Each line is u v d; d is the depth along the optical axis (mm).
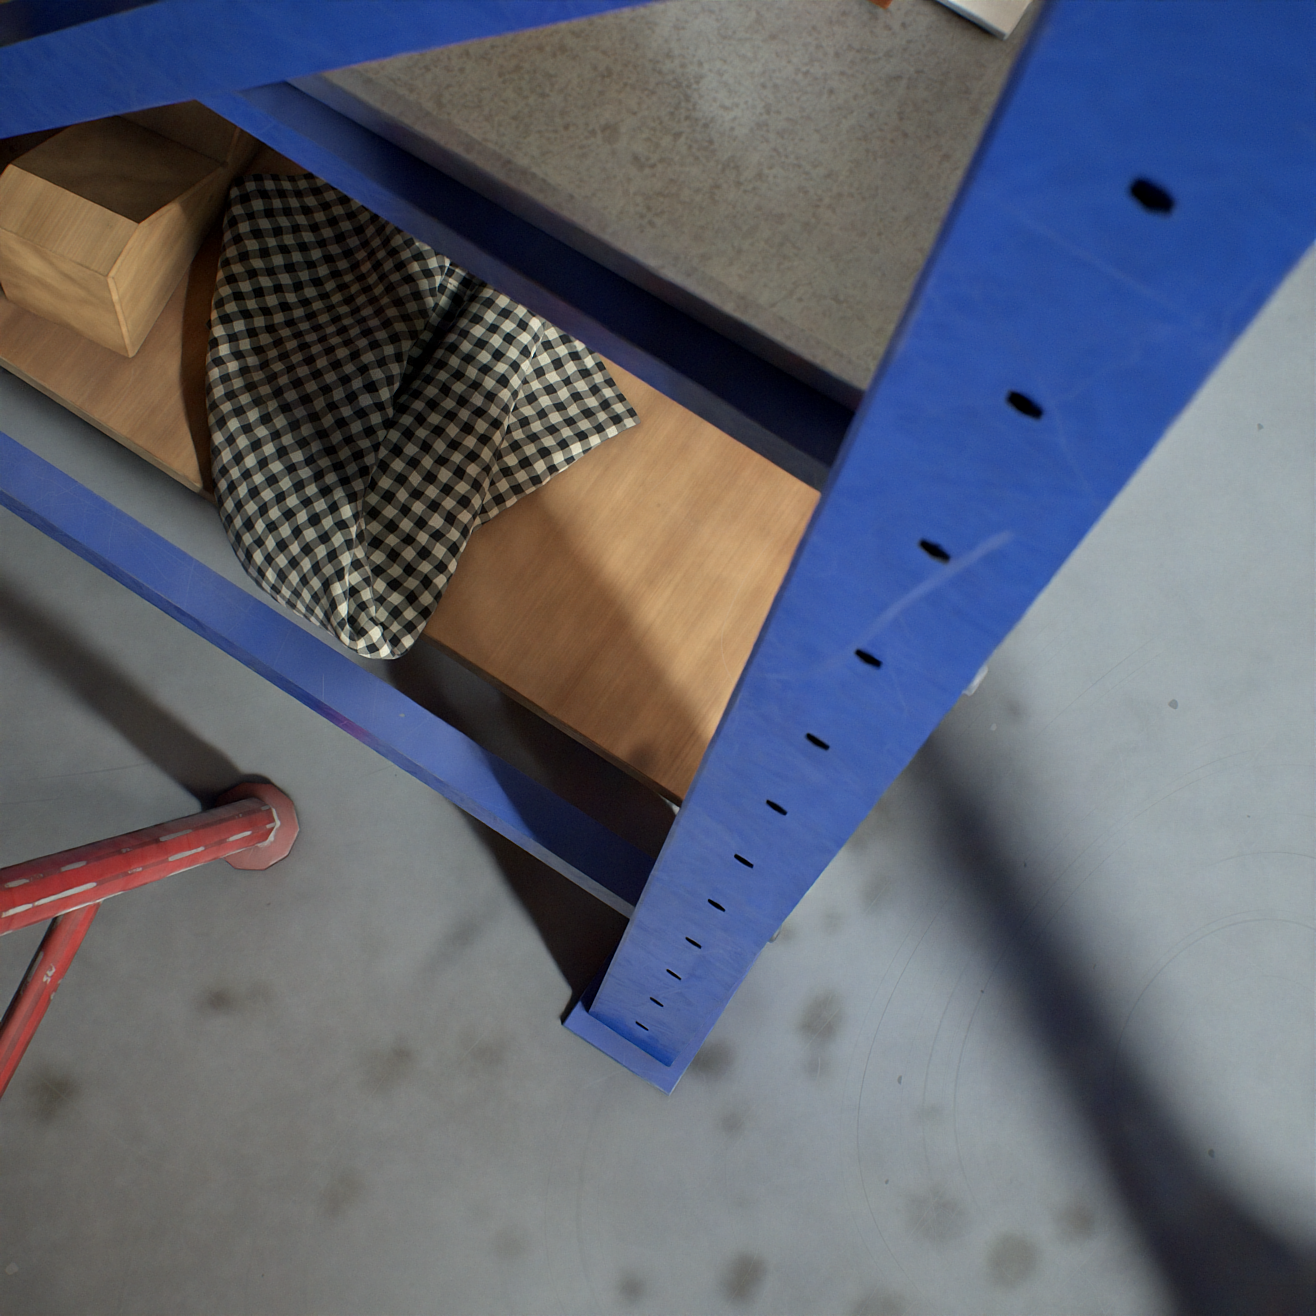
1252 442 1313
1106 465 404
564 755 1217
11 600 1216
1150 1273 1161
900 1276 1149
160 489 1243
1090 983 1205
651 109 703
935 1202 1162
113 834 1182
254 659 1064
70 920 959
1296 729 1260
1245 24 291
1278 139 306
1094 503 418
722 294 625
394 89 697
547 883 1195
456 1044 1165
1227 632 1274
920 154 706
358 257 1111
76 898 903
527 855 1199
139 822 1185
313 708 1078
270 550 1046
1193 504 1297
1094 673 1259
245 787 1188
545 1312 1128
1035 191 348
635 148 698
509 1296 1129
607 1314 1130
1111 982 1206
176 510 1240
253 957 1169
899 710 562
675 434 1107
